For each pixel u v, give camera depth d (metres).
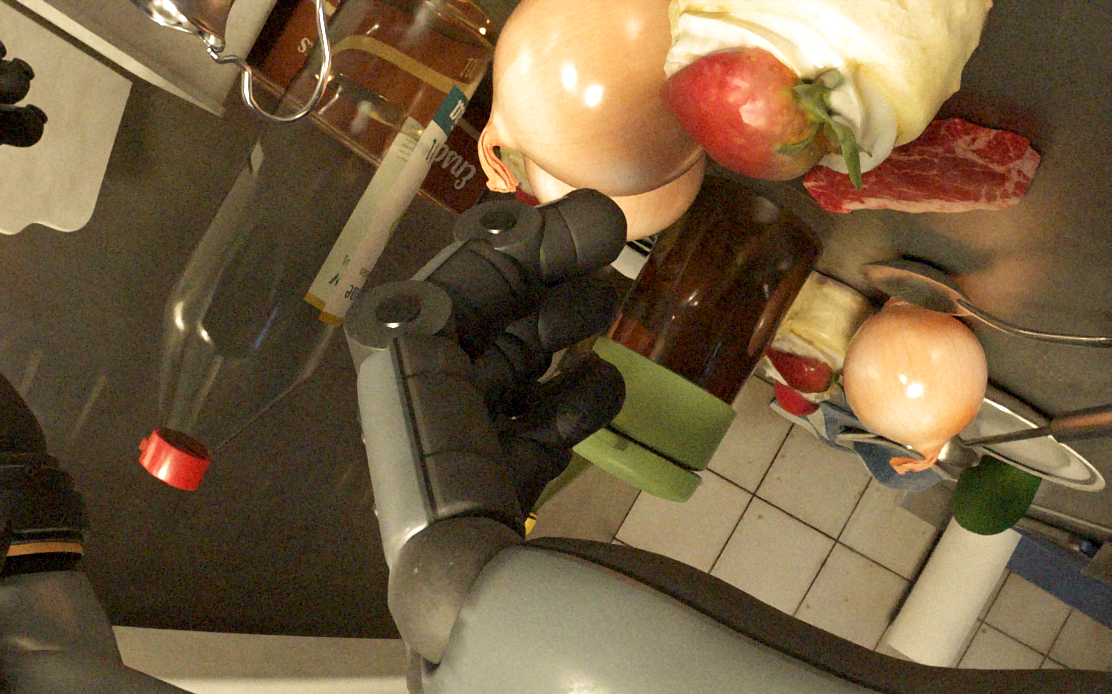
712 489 1.256
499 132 0.295
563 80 0.259
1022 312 0.394
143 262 0.530
